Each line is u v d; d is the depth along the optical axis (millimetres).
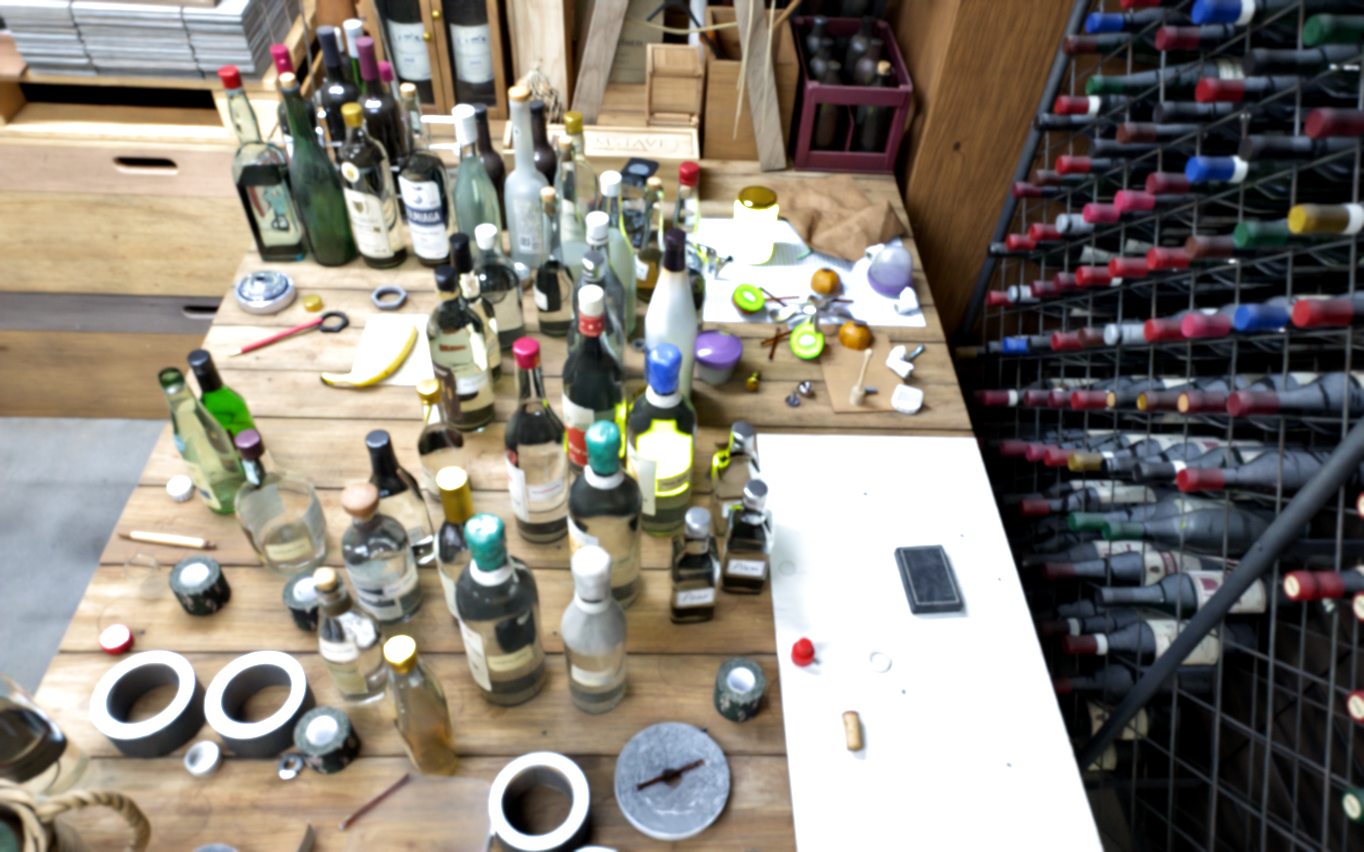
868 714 1120
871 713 1121
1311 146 1090
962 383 2331
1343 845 1291
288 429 1378
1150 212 1482
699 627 1193
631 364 1514
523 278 1608
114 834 985
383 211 1557
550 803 1033
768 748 1090
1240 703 1571
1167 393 1307
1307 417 1108
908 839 1023
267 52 1845
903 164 2023
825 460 1390
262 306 1528
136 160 2124
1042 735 1115
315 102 1639
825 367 1530
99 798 831
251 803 1014
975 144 1895
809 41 1973
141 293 2188
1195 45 1285
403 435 1383
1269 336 1169
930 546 1272
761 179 1905
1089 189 1688
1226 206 1374
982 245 2082
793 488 1350
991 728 1117
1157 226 1421
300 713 1044
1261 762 1516
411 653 910
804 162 1914
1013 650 1191
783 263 1719
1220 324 1197
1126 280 1496
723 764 1057
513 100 1456
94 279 2154
